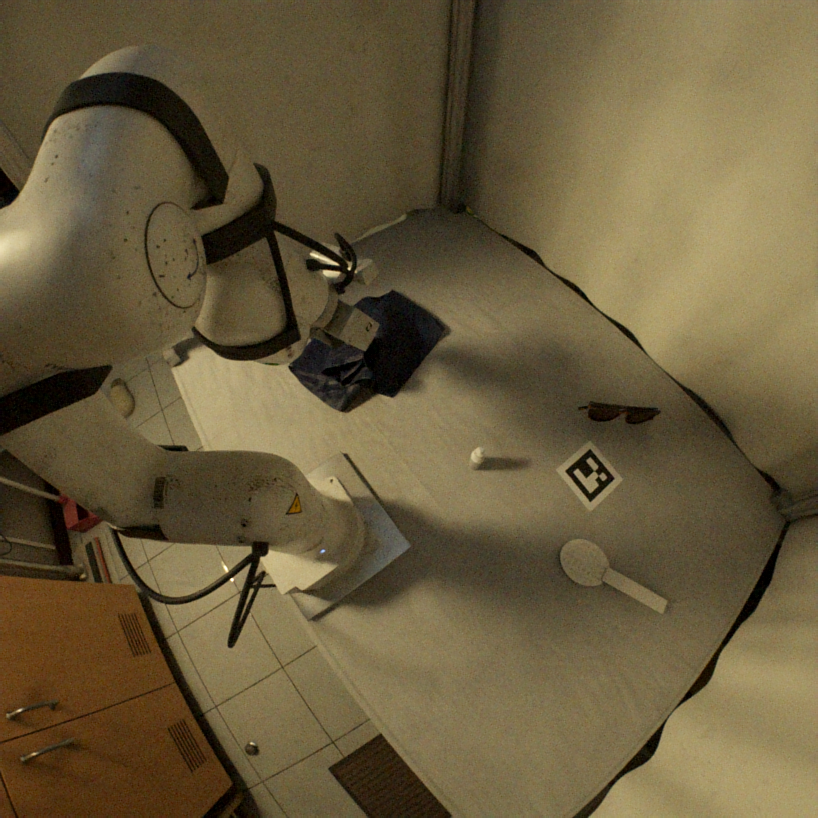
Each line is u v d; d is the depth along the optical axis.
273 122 0.470
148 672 0.806
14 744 0.337
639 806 0.263
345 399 0.576
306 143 0.528
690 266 0.471
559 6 0.348
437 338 0.642
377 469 0.539
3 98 0.211
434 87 0.567
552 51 0.412
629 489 0.516
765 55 0.212
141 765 0.551
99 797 0.403
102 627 0.759
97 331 0.097
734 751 0.234
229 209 0.174
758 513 0.483
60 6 0.184
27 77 0.212
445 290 0.703
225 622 1.037
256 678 0.958
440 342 0.644
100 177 0.083
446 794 0.332
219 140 0.138
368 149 0.621
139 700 0.700
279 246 0.238
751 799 0.180
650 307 0.588
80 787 0.387
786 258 0.329
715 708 0.313
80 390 0.147
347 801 0.781
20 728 0.369
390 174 0.694
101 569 1.048
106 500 0.205
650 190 0.448
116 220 0.086
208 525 0.230
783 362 0.412
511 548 0.484
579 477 0.528
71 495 0.184
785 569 0.412
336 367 0.601
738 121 0.287
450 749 0.361
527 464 0.540
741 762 0.217
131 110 0.088
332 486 0.443
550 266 0.730
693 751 0.282
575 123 0.482
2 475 0.945
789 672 0.264
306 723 0.898
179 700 0.835
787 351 0.399
